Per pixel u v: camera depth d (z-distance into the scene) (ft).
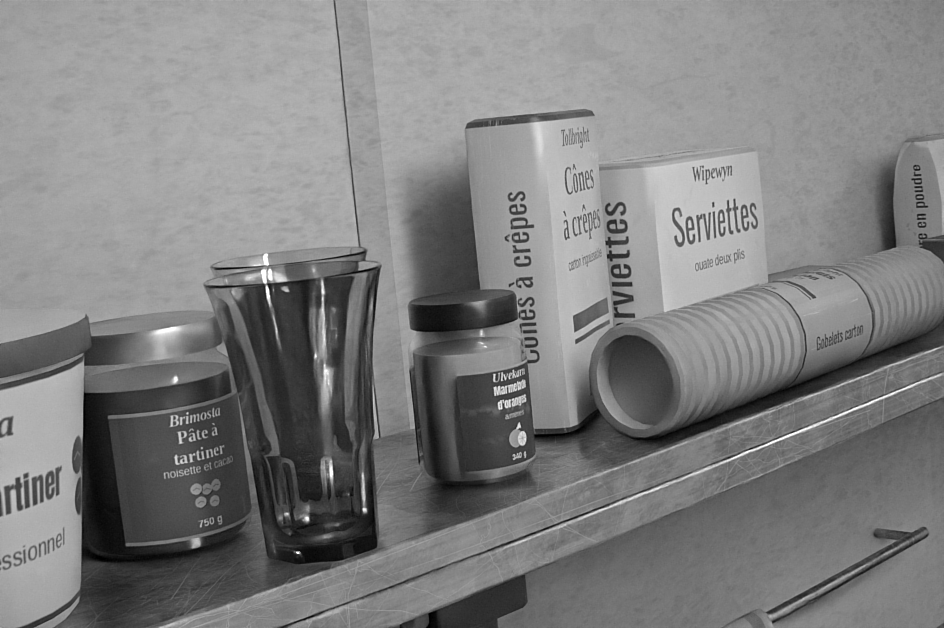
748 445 2.888
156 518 2.475
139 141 2.911
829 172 4.639
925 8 5.069
